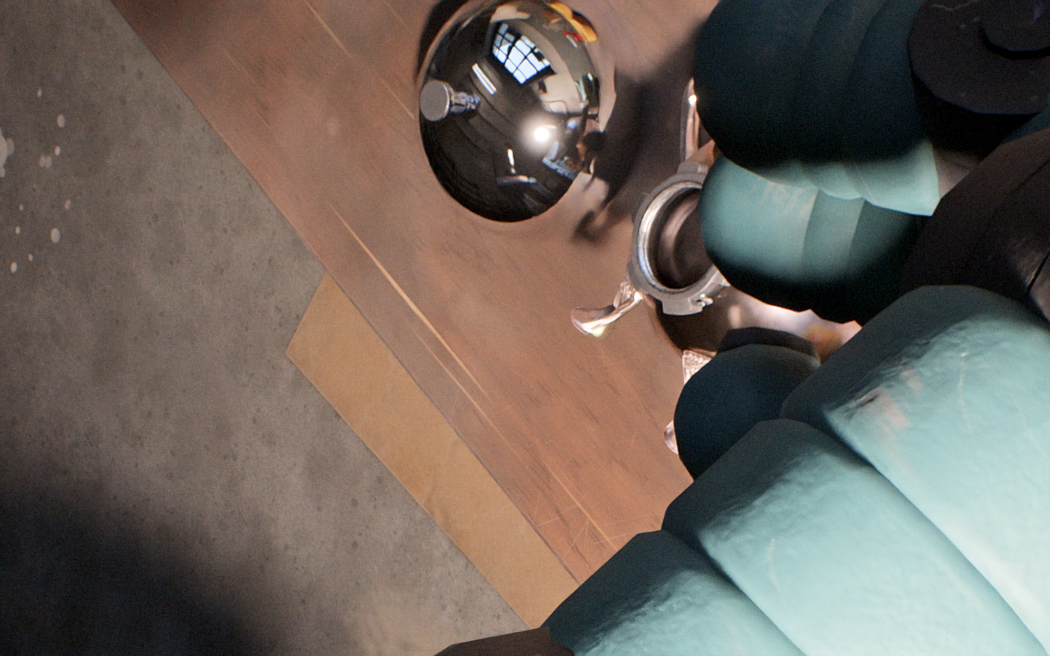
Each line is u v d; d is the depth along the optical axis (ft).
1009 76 0.358
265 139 2.675
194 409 7.194
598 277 2.341
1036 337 0.237
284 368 6.853
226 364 7.046
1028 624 0.237
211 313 7.058
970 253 0.262
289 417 6.872
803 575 0.235
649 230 1.941
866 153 0.384
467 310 2.483
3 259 7.800
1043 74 0.356
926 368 0.241
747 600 0.238
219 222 6.962
